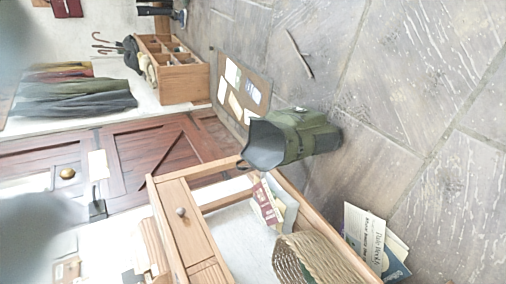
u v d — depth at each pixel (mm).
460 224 776
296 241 934
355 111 1020
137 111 2161
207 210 1326
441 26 709
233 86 1915
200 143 1932
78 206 1393
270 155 1100
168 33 3117
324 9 1043
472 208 739
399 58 826
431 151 805
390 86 873
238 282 1099
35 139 1778
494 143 666
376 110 938
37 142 1755
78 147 1789
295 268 1093
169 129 2046
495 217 696
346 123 1072
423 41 756
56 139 1801
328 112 1148
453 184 769
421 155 835
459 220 776
